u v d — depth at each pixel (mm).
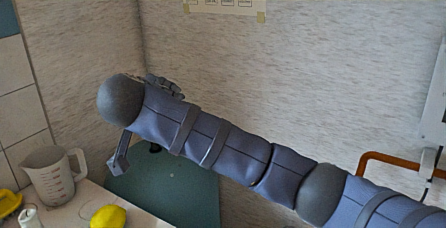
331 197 422
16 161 945
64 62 1011
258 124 1120
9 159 925
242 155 440
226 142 439
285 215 1227
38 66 943
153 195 1006
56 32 963
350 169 991
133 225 846
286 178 443
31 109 949
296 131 1046
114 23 1132
